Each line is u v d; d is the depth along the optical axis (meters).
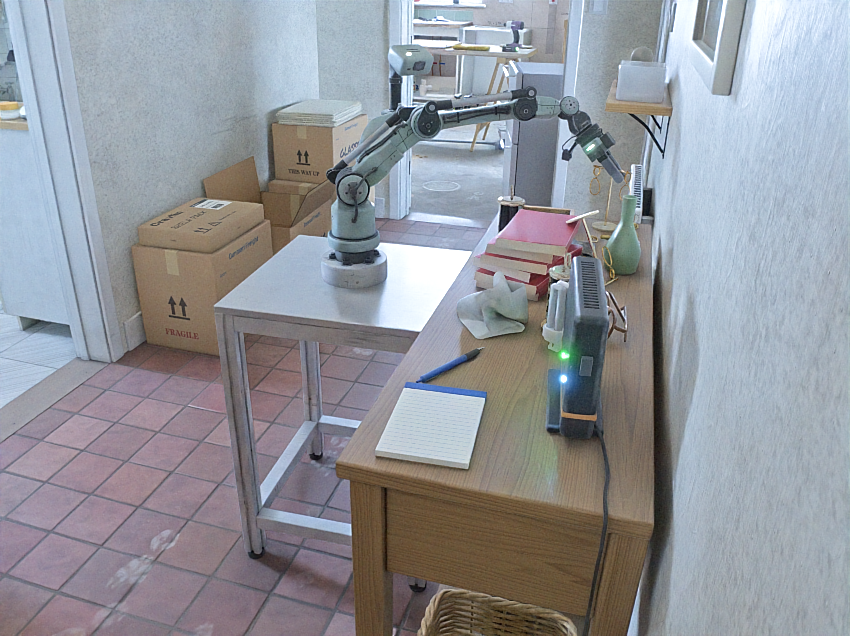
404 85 3.836
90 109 2.265
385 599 0.871
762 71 0.558
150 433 2.163
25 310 2.701
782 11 0.504
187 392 2.382
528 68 4.012
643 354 1.008
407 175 4.094
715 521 0.499
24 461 2.016
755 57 0.599
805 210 0.378
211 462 2.041
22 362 2.535
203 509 1.859
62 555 1.690
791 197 0.413
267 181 3.511
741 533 0.417
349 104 3.557
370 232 1.485
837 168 0.330
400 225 4.025
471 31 7.137
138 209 2.580
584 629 0.753
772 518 0.356
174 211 2.657
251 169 3.302
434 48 5.448
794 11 0.464
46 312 2.672
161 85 2.599
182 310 2.564
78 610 1.541
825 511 0.281
